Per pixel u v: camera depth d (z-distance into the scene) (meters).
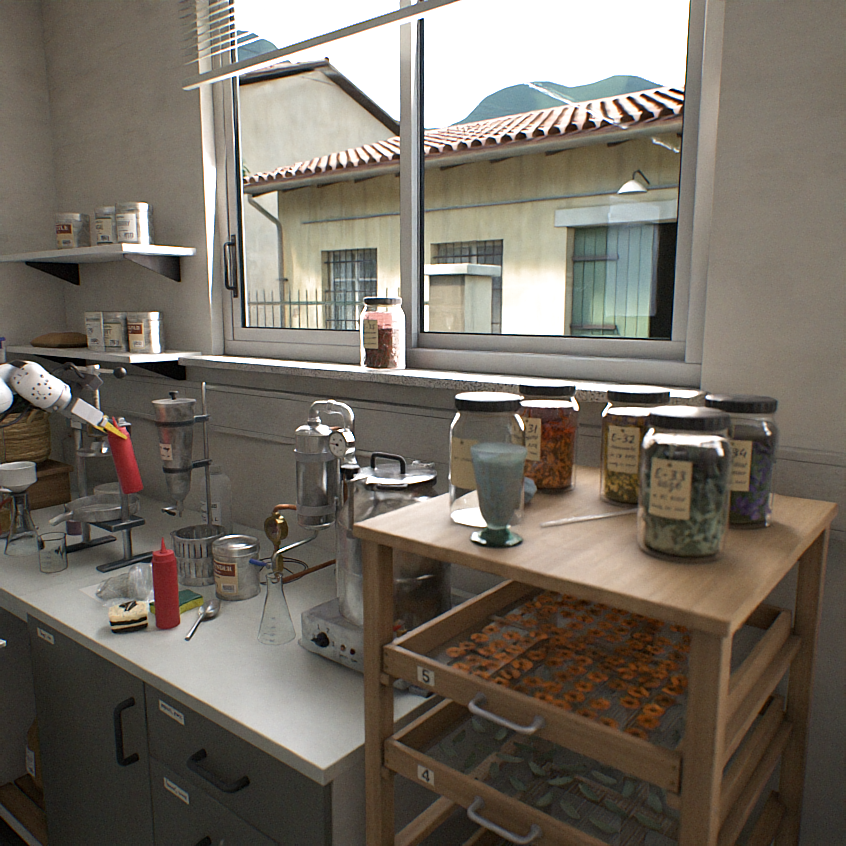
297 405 2.136
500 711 0.968
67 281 2.886
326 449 1.601
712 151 1.419
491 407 1.031
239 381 2.365
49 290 2.972
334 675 1.439
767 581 0.860
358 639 1.413
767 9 1.289
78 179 2.831
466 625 1.240
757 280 1.357
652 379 1.552
